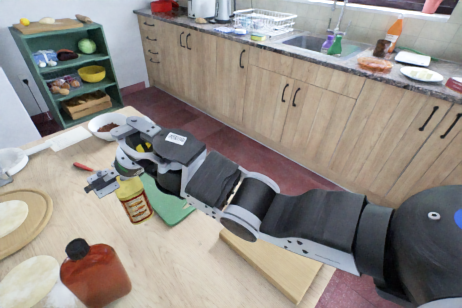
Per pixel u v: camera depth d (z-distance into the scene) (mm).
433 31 1453
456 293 143
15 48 2008
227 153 2114
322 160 1771
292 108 1747
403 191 1461
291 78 1642
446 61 1463
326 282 555
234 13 2073
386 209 219
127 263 575
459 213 170
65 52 2034
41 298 509
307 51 1531
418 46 1532
